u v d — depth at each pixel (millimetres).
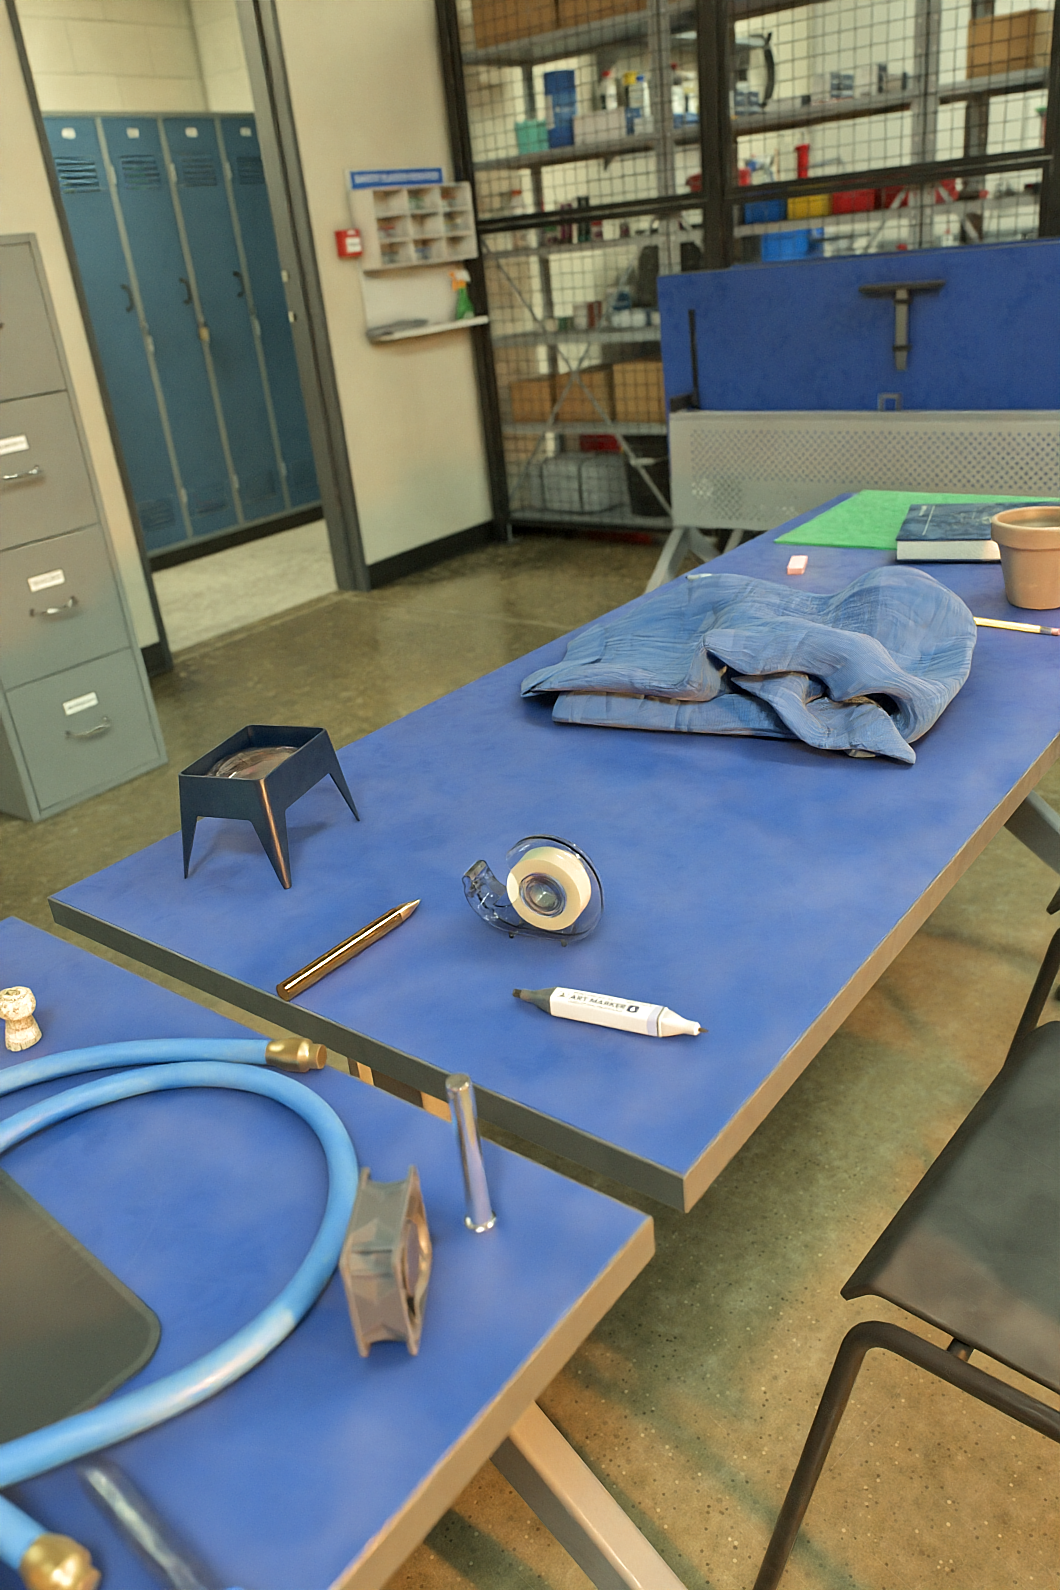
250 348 5506
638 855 922
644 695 1156
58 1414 513
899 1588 1124
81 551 2922
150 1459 492
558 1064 699
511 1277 559
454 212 4627
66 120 4638
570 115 4438
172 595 4945
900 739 1022
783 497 3295
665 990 756
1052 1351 836
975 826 909
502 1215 595
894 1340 868
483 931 843
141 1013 793
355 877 937
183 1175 646
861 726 1030
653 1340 1402
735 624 1232
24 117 3311
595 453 5027
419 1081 725
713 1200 1592
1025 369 3002
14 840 2878
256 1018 2089
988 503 1688
